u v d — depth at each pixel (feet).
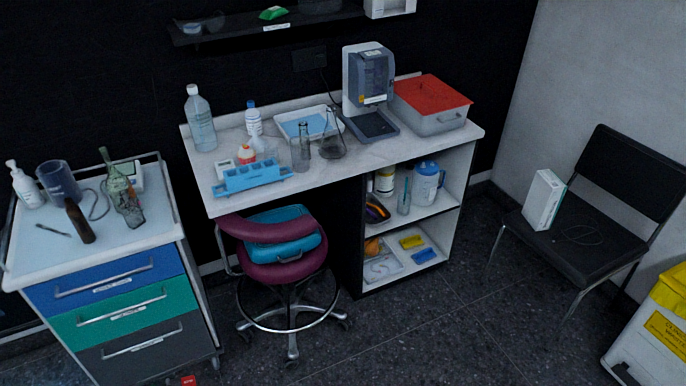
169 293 4.635
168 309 4.774
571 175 7.013
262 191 4.580
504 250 7.837
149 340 4.772
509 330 6.561
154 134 5.229
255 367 6.133
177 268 4.473
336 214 6.507
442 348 6.341
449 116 5.307
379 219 6.115
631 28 5.472
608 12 5.685
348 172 4.863
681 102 5.180
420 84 5.598
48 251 4.017
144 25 4.473
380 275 6.901
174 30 4.405
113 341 4.697
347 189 5.729
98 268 4.040
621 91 5.836
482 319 6.718
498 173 8.655
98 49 4.417
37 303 3.973
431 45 6.252
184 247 4.673
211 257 6.853
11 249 4.048
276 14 4.632
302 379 5.992
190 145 5.281
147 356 5.090
